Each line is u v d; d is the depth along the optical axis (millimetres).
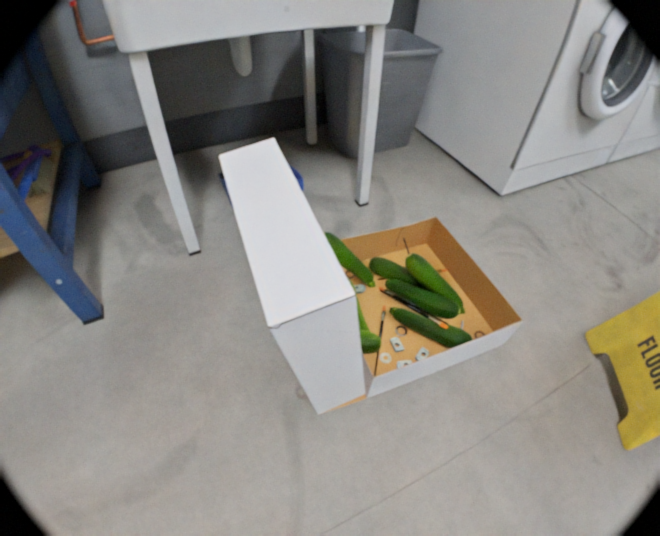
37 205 748
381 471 601
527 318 833
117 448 599
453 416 670
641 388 621
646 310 656
